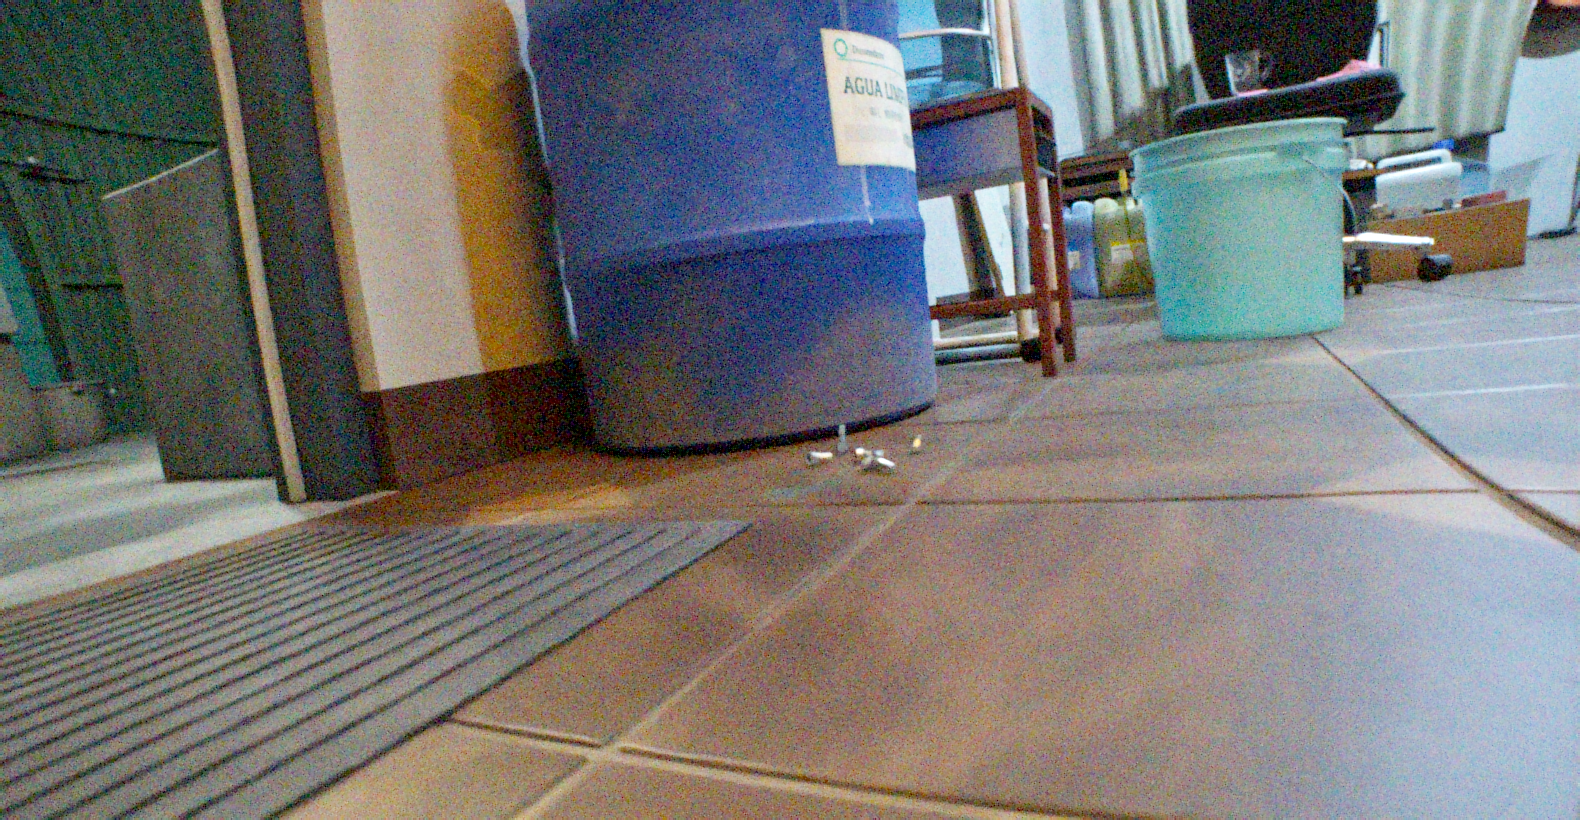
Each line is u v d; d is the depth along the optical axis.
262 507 0.847
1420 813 0.174
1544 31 3.558
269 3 0.755
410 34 0.867
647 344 0.792
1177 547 0.366
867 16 0.792
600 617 0.373
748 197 0.748
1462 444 0.454
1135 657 0.269
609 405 0.848
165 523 0.823
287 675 0.339
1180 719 0.227
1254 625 0.276
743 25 0.731
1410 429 0.516
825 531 0.471
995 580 0.358
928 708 0.256
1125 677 0.257
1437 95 3.635
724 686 0.291
